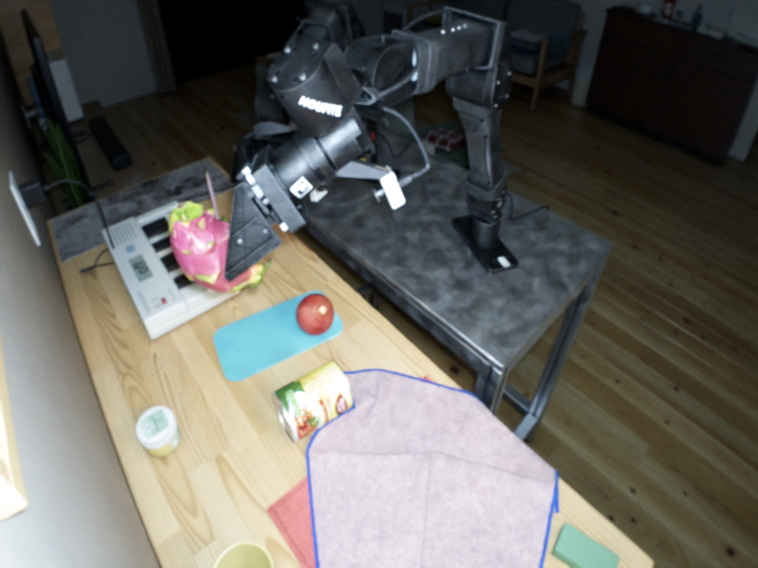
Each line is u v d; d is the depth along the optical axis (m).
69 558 0.241
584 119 3.512
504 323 0.774
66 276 0.898
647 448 1.381
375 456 0.607
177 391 0.694
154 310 0.758
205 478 0.589
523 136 3.213
